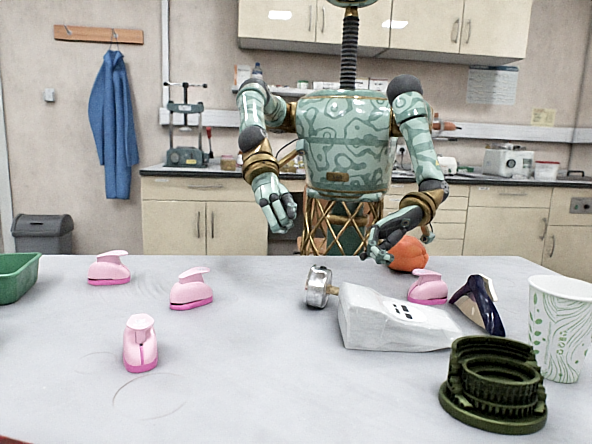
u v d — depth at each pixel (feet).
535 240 8.889
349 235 4.080
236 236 8.026
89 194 9.509
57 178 9.351
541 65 10.310
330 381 1.472
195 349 1.654
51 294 2.142
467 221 8.595
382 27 8.614
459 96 10.192
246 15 8.230
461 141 10.422
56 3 8.677
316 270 2.073
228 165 8.018
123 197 9.144
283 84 9.600
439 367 1.591
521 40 9.047
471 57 9.264
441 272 2.785
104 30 8.836
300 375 1.502
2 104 8.878
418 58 9.647
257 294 2.266
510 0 8.847
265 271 2.662
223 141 9.673
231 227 7.980
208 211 7.864
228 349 1.665
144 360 1.470
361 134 3.259
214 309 2.045
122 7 8.854
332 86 9.203
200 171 7.639
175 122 9.266
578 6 10.142
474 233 8.668
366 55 9.578
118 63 8.850
